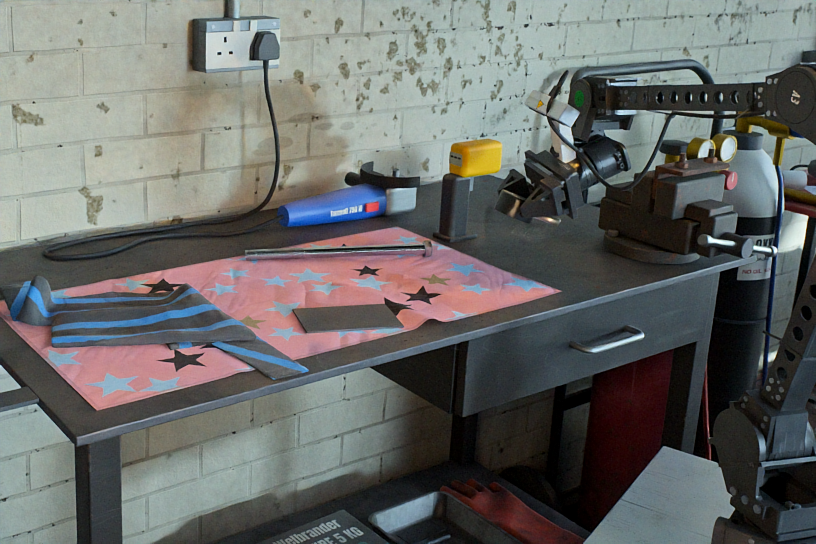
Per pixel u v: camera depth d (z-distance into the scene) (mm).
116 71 1660
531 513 2008
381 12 1927
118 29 1645
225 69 1716
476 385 1390
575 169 1433
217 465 1969
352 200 1768
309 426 2076
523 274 1543
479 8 2060
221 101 1782
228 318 1294
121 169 1707
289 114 1867
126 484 1863
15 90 1576
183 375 1179
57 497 1790
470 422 2207
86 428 1056
